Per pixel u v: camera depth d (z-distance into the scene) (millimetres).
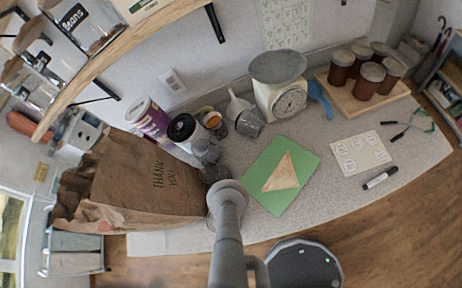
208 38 445
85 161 319
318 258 741
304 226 360
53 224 223
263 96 454
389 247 732
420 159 299
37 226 1001
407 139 340
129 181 246
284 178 415
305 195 396
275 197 414
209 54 496
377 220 860
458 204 547
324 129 462
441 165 754
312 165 418
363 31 474
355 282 722
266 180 446
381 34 1211
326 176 398
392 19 963
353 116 436
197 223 461
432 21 671
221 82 614
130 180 249
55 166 1488
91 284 1266
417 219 712
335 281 638
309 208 376
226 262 56
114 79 472
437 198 682
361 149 389
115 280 1282
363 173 361
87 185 366
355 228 904
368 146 384
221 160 542
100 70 221
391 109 399
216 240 75
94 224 269
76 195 316
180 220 359
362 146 391
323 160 421
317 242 797
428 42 844
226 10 379
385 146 363
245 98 644
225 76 592
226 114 637
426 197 738
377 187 329
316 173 412
